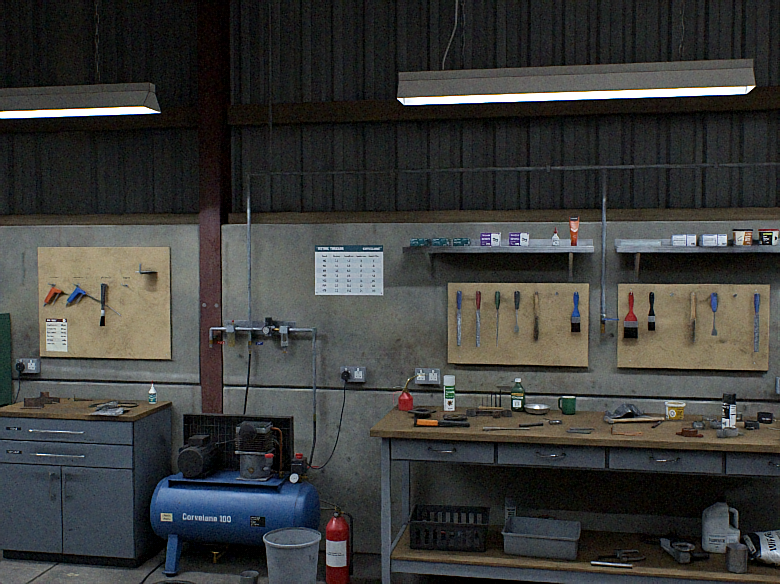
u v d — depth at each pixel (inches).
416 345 206.06
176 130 224.17
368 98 213.48
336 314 209.38
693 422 179.38
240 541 196.22
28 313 224.80
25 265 224.31
